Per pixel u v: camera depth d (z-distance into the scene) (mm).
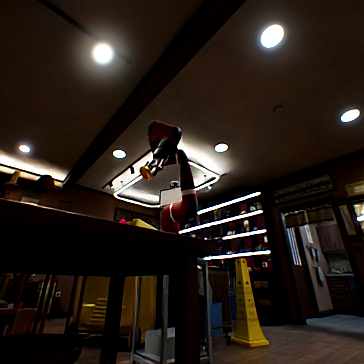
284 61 2239
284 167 4226
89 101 2765
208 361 1250
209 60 2240
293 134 3309
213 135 3356
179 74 2394
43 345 516
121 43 2094
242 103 2761
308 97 2660
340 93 2599
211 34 1888
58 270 977
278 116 2963
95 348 2134
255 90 2576
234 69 2330
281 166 4192
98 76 2430
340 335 2876
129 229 585
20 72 2397
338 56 2183
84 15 1880
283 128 3186
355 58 2200
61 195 4799
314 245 5636
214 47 2118
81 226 504
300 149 3666
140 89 2500
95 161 3868
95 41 2080
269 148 3652
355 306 4817
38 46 2132
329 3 1777
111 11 1850
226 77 2420
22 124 3183
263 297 4129
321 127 3155
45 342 543
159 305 2823
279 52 2154
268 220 4485
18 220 428
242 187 5107
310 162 4044
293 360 1874
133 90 2599
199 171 4420
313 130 3218
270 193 4766
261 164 4134
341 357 1969
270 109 2848
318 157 3885
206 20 1789
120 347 2180
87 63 2289
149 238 618
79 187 5112
